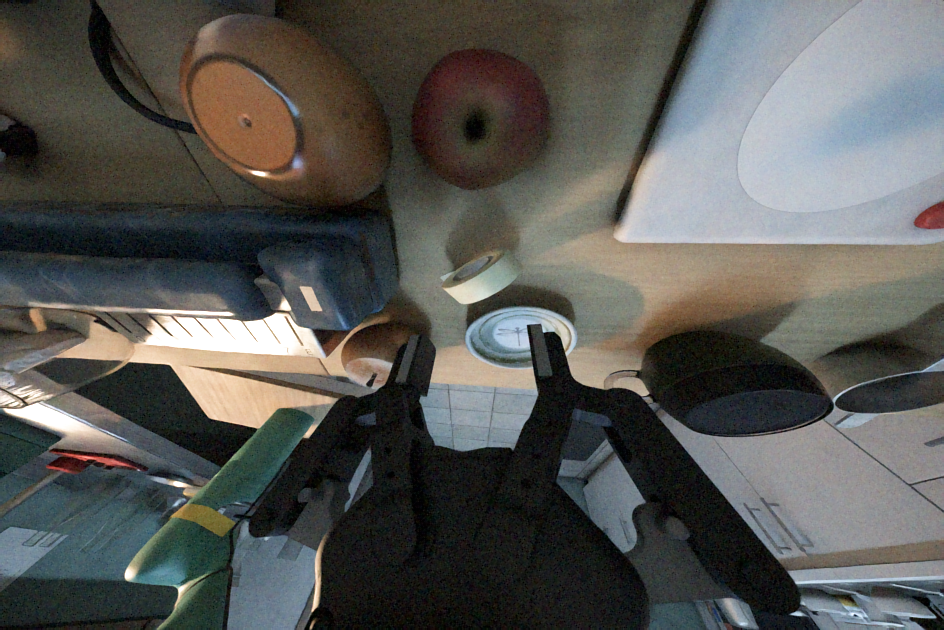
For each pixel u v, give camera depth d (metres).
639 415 0.081
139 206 0.169
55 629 0.925
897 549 0.650
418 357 0.129
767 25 0.100
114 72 0.140
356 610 0.064
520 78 0.099
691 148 0.128
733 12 0.099
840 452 0.766
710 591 0.057
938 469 0.601
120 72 0.149
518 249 0.197
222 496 0.442
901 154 0.121
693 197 0.142
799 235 0.150
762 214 0.144
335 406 0.114
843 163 0.125
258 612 1.337
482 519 0.072
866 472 0.712
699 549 0.058
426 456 0.089
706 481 0.066
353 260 0.138
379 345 0.216
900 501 0.651
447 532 0.071
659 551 0.063
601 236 0.184
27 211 0.161
